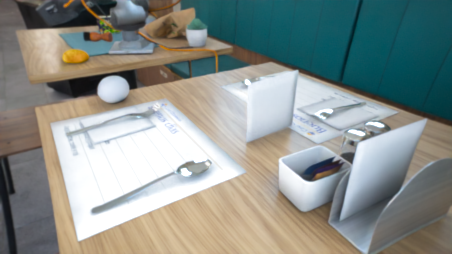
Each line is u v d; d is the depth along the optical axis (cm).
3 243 130.7
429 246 36.8
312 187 38.0
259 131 56.8
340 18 138.3
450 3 105.7
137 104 71.5
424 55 113.3
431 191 35.7
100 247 36.1
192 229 38.2
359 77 136.0
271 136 58.3
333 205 37.7
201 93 77.6
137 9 109.3
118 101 70.8
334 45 143.6
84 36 122.9
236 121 63.8
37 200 151.0
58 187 45.6
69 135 58.8
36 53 108.8
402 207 33.9
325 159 45.1
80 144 55.9
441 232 38.7
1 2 720.7
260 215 40.3
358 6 131.1
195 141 56.6
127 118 64.3
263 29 184.0
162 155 52.6
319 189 39.0
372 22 126.4
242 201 42.5
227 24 216.1
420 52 114.1
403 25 117.1
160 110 68.5
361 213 40.4
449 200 39.4
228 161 50.9
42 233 133.4
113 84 68.3
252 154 52.8
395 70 122.4
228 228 38.3
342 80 143.9
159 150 54.0
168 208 41.4
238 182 46.1
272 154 52.8
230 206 41.7
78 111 68.2
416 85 117.3
